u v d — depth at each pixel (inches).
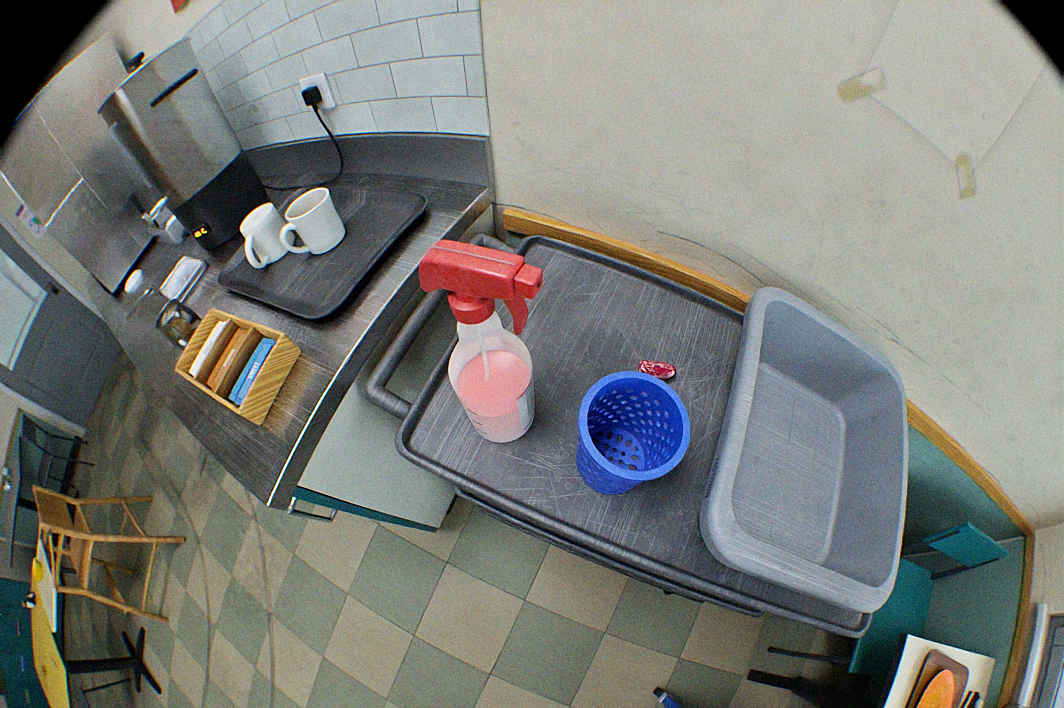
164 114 6.66
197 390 15.86
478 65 12.38
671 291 22.08
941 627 27.79
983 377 12.87
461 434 18.76
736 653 43.43
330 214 17.03
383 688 40.57
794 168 12.03
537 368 20.06
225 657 38.53
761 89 9.15
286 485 15.03
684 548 17.24
